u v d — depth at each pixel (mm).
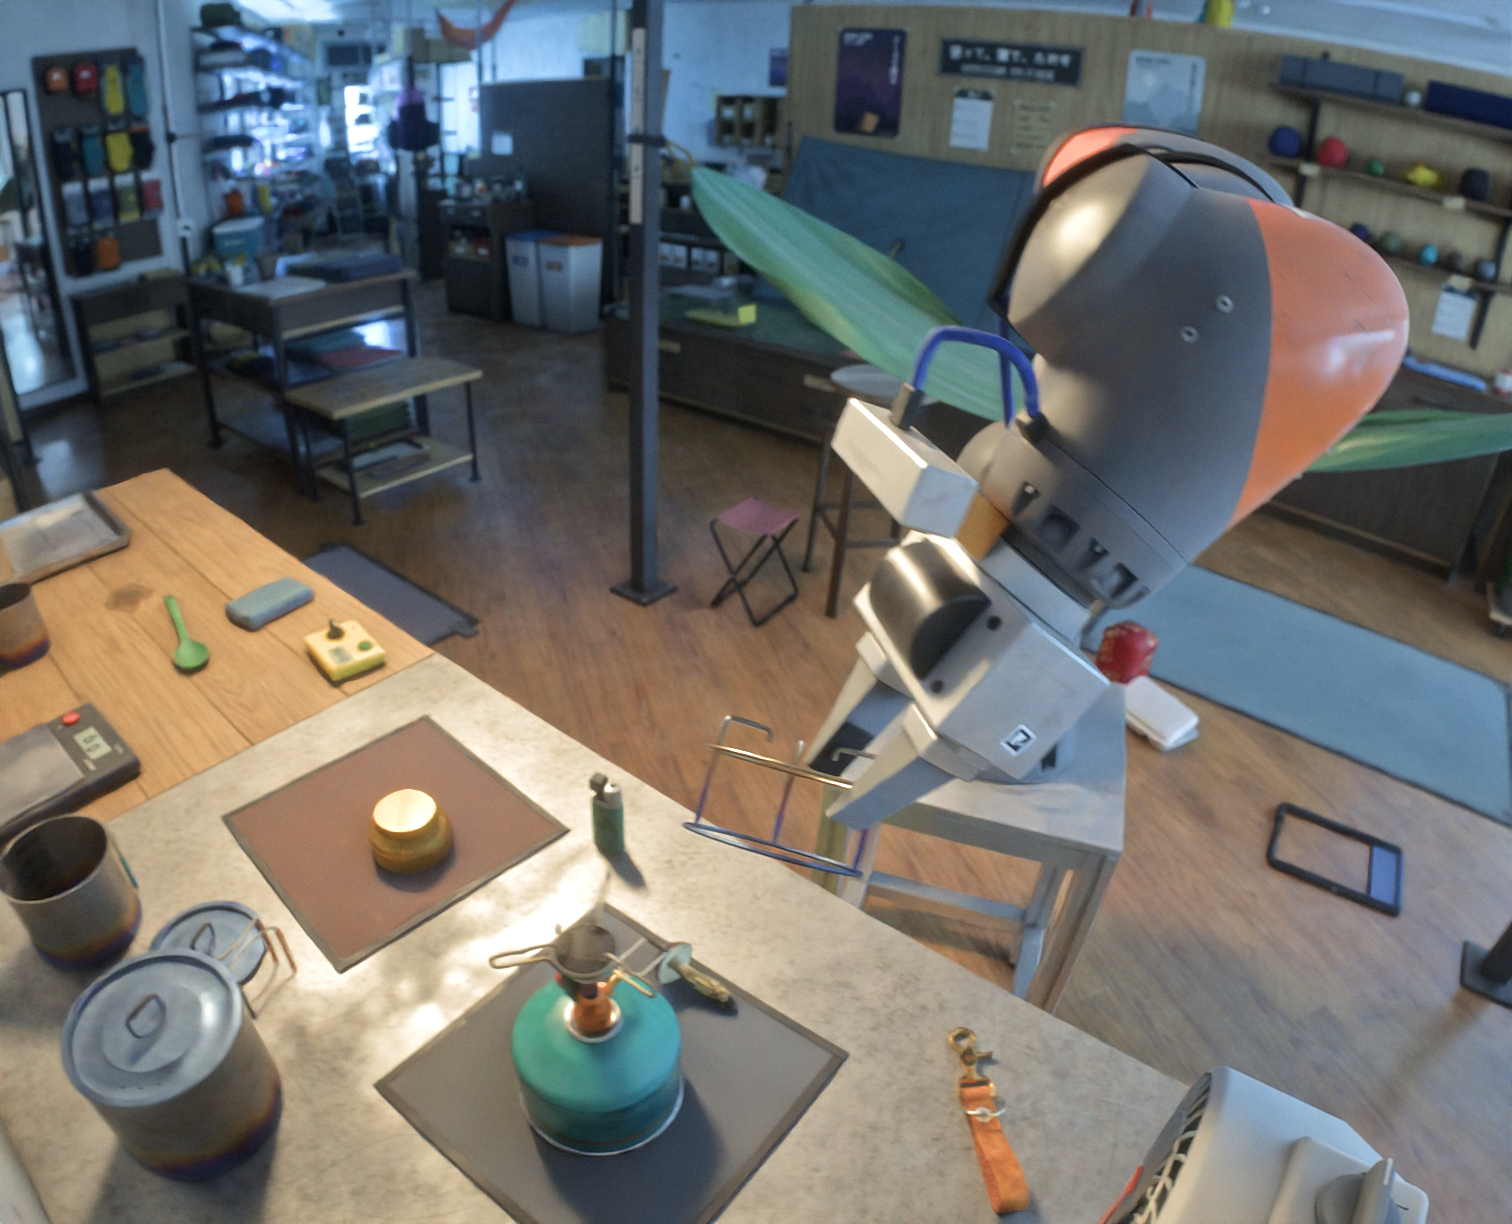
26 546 1165
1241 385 324
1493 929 1696
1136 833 2002
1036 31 3848
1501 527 3050
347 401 3048
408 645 1021
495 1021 608
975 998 646
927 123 4402
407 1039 591
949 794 1127
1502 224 2939
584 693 2397
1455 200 2820
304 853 732
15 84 3559
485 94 5676
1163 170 334
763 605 2829
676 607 2797
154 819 750
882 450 364
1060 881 1525
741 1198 508
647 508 2702
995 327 3897
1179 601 2970
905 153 4551
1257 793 2124
